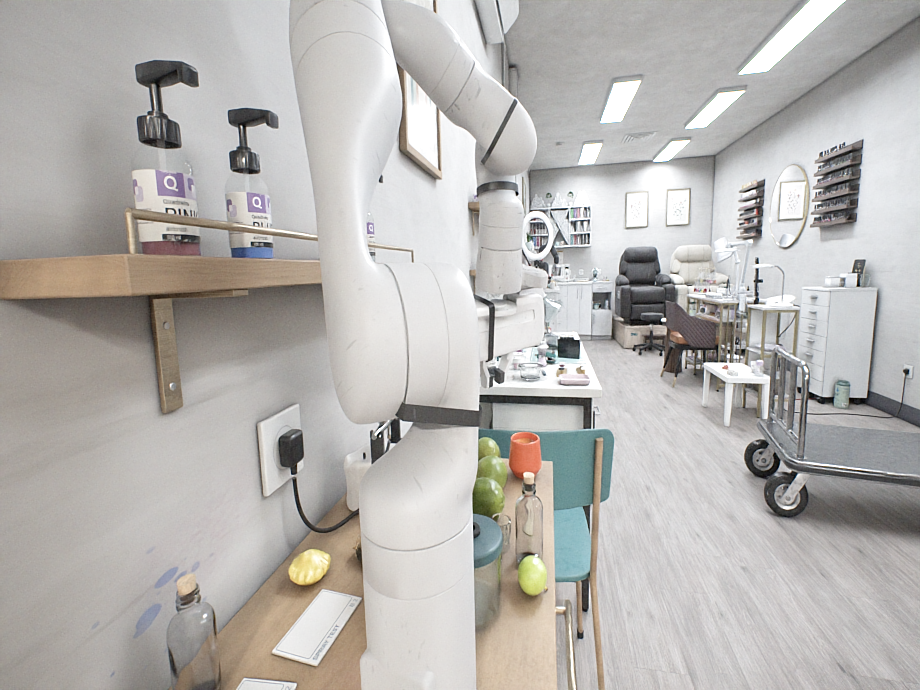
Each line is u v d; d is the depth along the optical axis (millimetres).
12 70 294
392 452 331
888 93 3639
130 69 376
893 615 1590
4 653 290
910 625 1545
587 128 5763
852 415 3624
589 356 6387
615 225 7897
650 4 3068
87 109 341
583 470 1002
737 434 3309
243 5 515
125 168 372
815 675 1371
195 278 311
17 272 278
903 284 3482
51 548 317
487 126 528
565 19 3217
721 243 5995
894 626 1543
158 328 396
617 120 5337
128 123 375
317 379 681
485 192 601
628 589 1763
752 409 3856
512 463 783
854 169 4042
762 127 5784
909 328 3424
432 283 280
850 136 4096
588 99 4767
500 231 582
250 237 433
